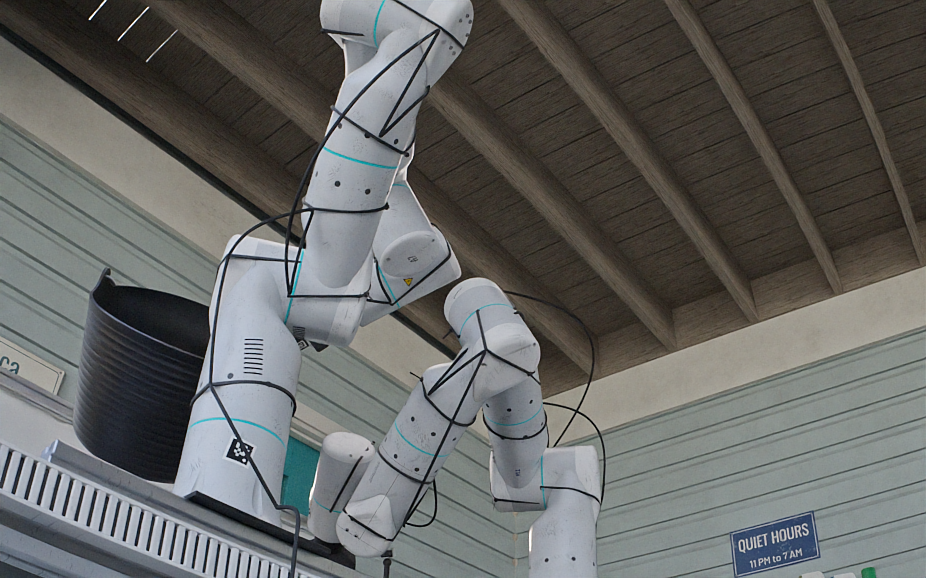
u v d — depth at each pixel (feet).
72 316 6.650
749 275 11.327
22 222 6.290
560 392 12.777
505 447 4.545
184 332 4.239
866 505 9.246
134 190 7.510
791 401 10.465
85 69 6.772
